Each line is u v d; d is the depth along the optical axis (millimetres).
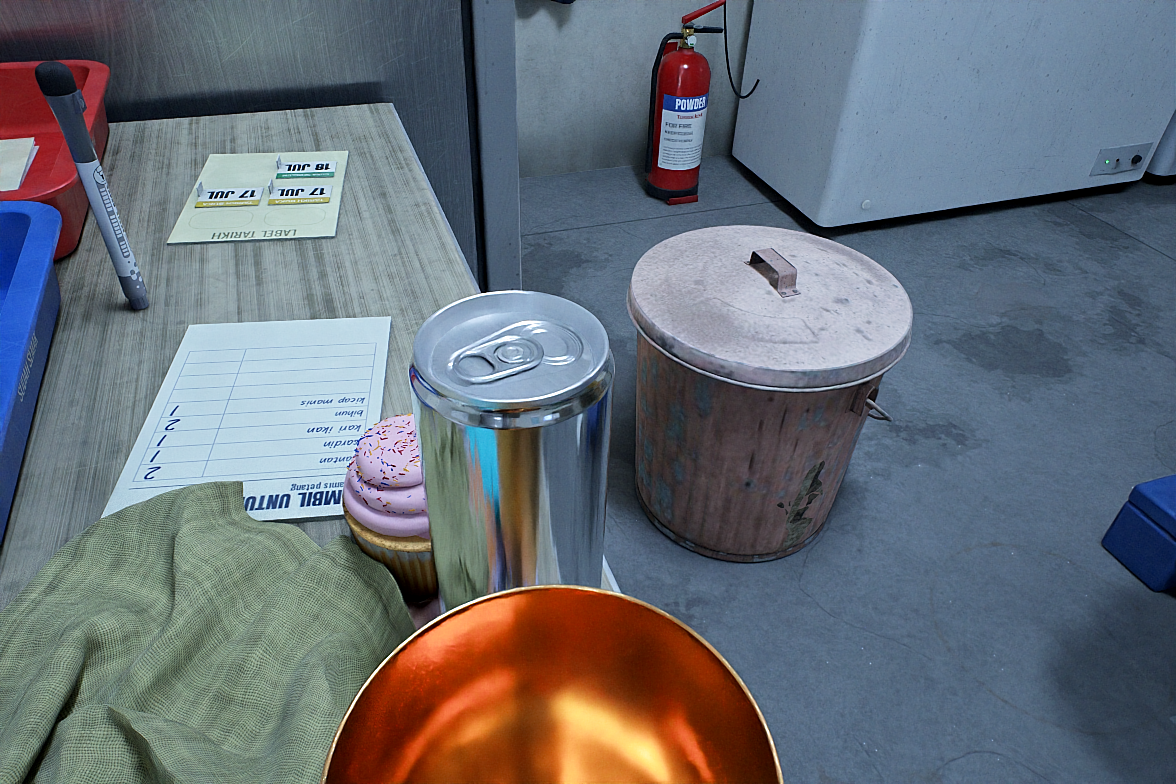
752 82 2319
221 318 450
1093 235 2248
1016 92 2081
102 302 459
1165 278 2071
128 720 239
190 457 359
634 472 1457
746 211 2305
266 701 269
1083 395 1678
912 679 1148
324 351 424
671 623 164
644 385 1225
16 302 366
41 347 400
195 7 666
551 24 2199
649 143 2257
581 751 201
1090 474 1493
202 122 673
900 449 1529
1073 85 2131
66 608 294
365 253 512
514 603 170
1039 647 1198
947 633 1211
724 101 2510
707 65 2151
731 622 1212
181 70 688
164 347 427
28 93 620
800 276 1174
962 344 1811
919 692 1133
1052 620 1236
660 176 2301
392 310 462
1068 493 1452
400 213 557
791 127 2177
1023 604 1258
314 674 254
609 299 1913
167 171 597
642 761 193
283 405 389
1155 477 1492
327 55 718
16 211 435
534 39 2207
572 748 201
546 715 193
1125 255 2162
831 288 1160
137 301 450
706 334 1076
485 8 741
